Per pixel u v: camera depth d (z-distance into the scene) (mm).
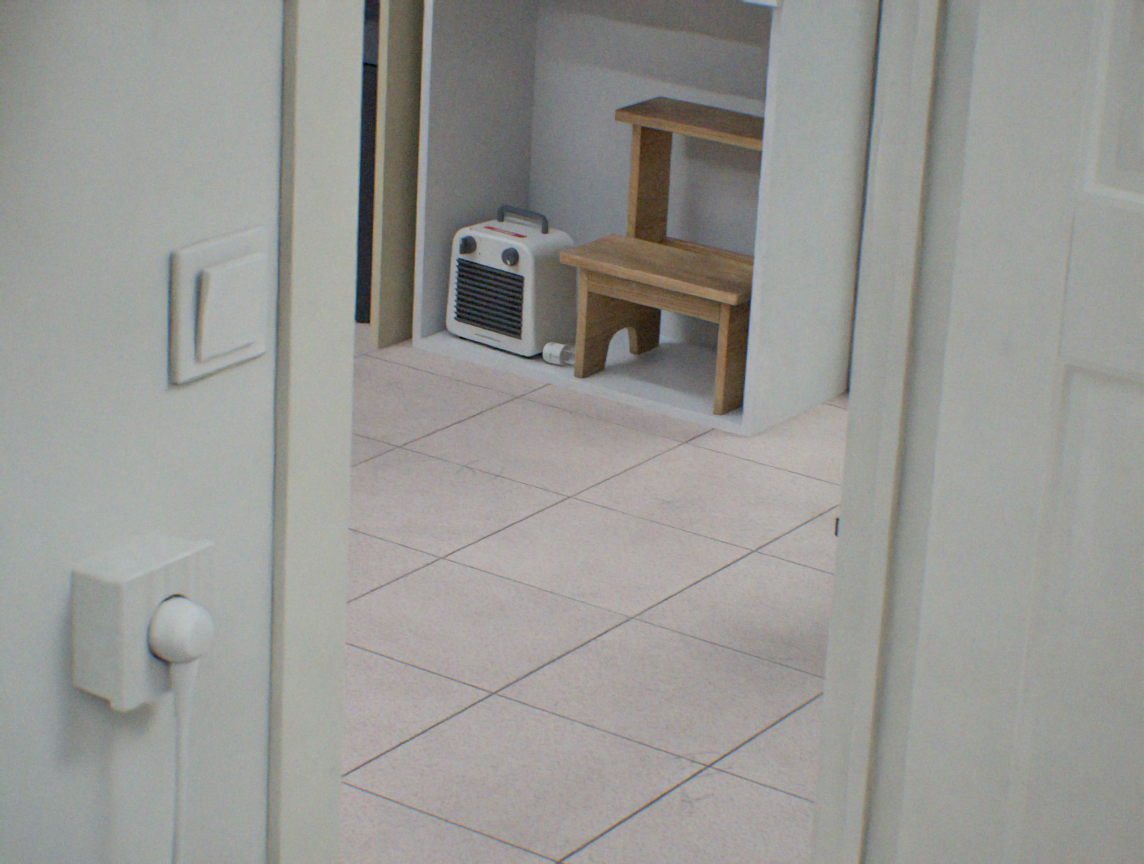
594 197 5397
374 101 5250
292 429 1879
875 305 2745
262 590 1910
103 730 1809
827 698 2889
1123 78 2500
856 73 4965
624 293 5037
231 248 1793
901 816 2809
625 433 4935
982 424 2654
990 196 2595
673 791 3703
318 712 1974
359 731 3818
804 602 4295
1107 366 2566
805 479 4774
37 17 1622
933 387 2731
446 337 5310
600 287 5062
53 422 1708
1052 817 2713
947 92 2649
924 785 2785
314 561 1931
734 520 4587
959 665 2730
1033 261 2585
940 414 2678
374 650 4059
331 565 1948
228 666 1899
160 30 1707
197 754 1893
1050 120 2543
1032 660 2684
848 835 2894
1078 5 2501
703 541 4498
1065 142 2539
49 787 1779
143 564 1750
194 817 1905
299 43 1797
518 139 5409
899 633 2818
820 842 2930
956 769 2759
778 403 5002
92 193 1691
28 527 1710
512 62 5338
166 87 1723
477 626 4153
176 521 1821
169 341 1777
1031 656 2683
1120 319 2548
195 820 1907
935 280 2702
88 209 1691
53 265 1678
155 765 1859
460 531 4486
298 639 1936
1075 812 2694
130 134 1706
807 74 4827
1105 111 2517
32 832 1775
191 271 1767
